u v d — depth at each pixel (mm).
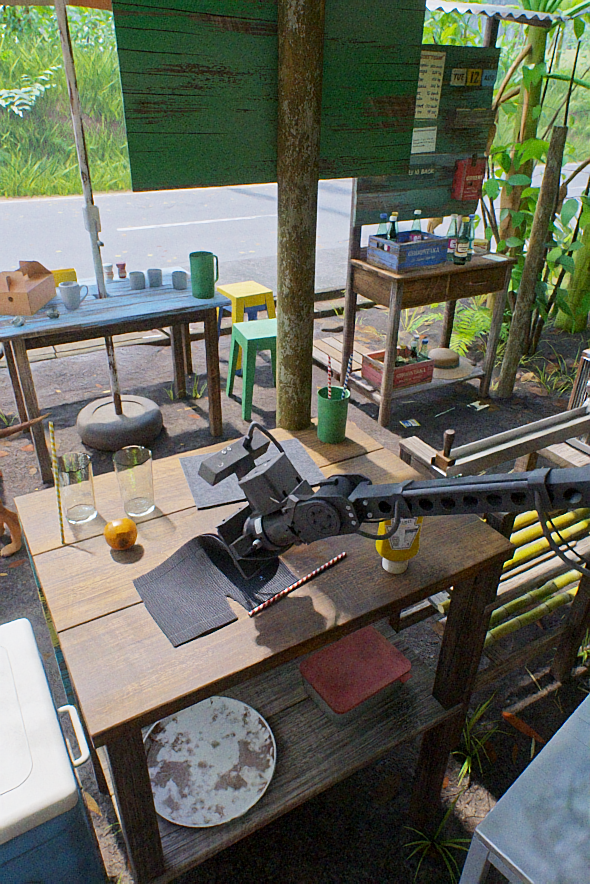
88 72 11003
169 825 1088
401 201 3133
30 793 898
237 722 1260
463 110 2990
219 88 1084
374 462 1313
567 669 1896
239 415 3382
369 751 1215
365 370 3408
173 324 2791
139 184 1088
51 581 987
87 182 2570
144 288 2938
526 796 851
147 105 1038
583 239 4111
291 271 1239
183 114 1073
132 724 786
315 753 1209
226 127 1120
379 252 3015
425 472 1486
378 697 1322
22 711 1012
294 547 1071
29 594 2194
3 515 2292
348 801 1588
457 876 1445
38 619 2094
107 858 1462
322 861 1465
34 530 1096
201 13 1018
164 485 1224
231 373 3530
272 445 1357
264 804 1122
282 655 882
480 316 3798
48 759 942
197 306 2742
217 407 3098
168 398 3541
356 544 1082
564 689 1896
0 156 9767
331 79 1179
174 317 2779
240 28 1058
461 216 3424
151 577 992
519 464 1841
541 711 1828
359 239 3133
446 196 3264
